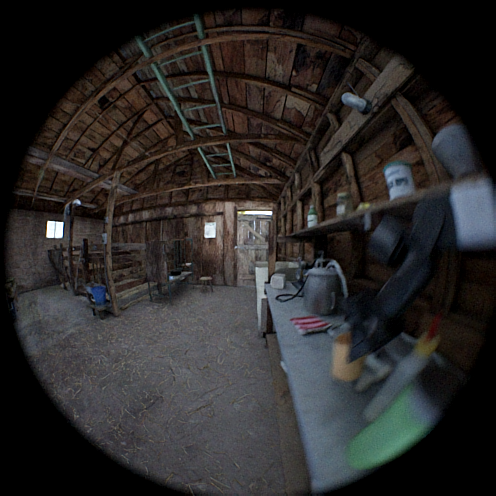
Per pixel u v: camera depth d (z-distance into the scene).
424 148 0.140
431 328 0.069
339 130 0.619
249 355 1.184
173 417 0.387
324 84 0.471
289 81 0.595
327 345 0.377
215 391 0.710
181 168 3.684
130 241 3.720
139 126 1.629
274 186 3.062
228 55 0.370
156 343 1.149
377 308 0.153
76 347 0.455
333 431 0.085
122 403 0.296
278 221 3.586
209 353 1.171
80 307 1.160
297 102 0.821
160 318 1.716
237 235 3.671
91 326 0.918
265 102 0.992
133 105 1.000
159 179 3.681
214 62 0.471
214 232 3.694
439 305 0.165
